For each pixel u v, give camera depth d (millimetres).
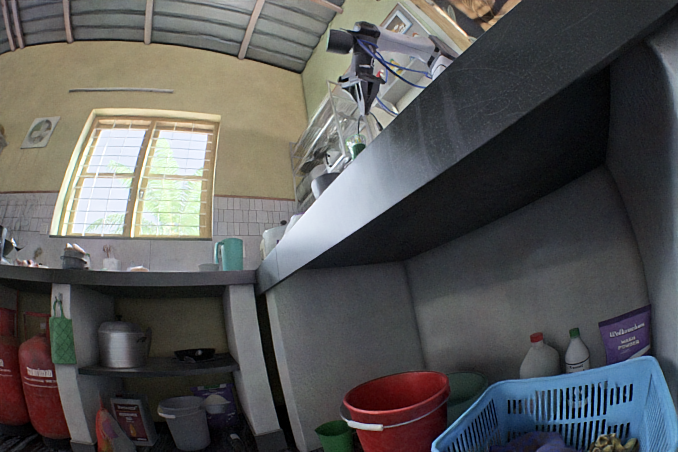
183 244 1374
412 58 1066
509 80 163
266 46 2238
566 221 589
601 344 421
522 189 549
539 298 659
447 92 226
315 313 913
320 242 474
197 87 1848
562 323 567
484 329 843
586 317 492
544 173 465
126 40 1515
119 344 655
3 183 544
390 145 308
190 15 1608
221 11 1681
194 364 855
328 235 447
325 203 460
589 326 476
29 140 757
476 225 840
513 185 507
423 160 262
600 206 477
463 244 967
